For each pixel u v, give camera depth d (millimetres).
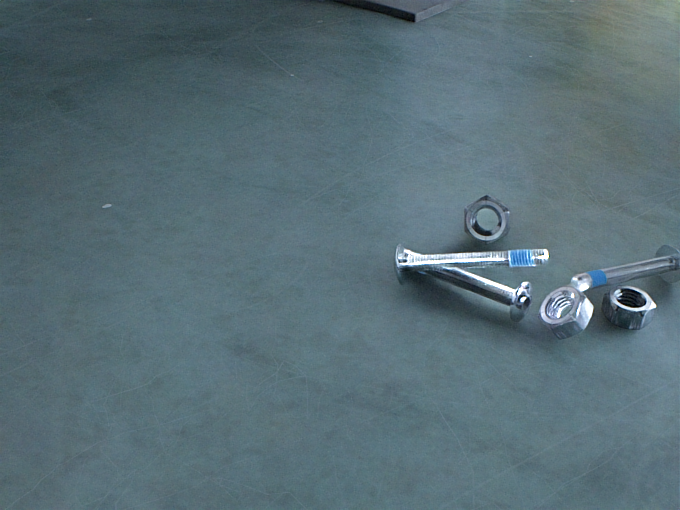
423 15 538
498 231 366
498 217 365
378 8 545
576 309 325
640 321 335
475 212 367
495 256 341
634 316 334
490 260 342
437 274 354
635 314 334
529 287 336
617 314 336
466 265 345
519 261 339
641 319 334
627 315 335
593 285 335
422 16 538
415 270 352
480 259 343
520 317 339
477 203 365
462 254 345
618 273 340
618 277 341
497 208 363
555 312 336
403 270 352
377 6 545
